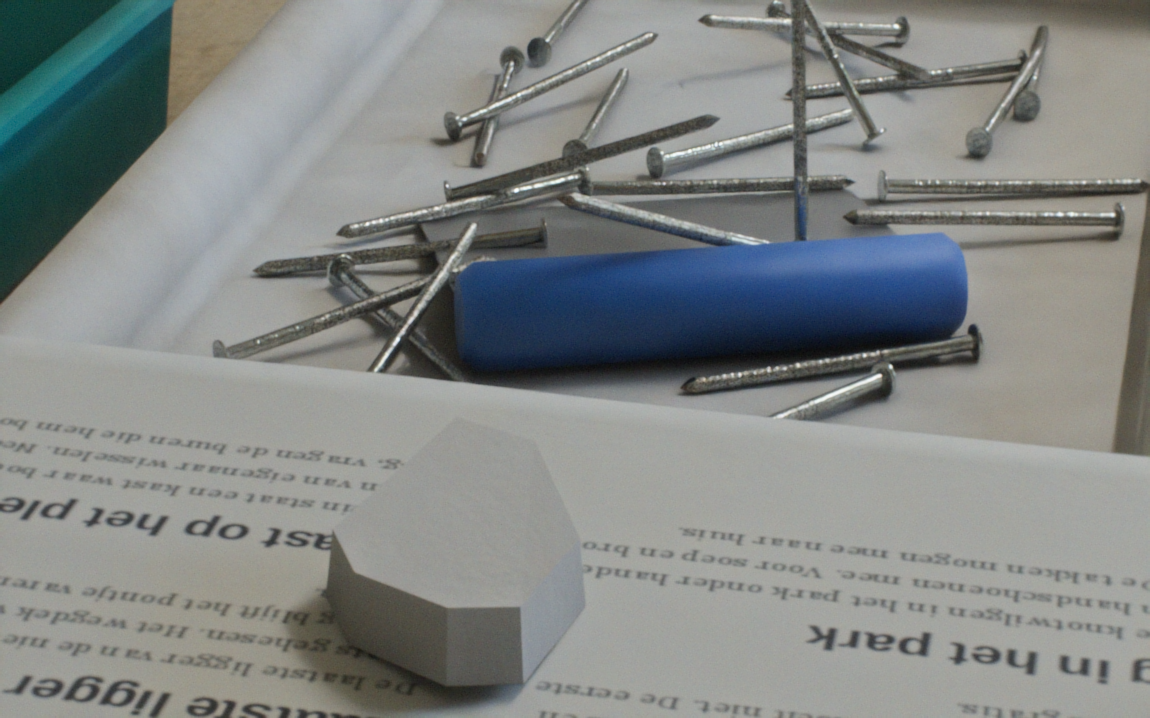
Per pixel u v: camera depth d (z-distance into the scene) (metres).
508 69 0.916
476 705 0.440
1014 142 0.883
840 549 0.483
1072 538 0.488
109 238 0.750
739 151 0.874
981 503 0.498
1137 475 0.507
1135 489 0.503
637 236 0.803
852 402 0.730
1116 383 0.741
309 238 0.814
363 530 0.461
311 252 0.806
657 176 0.854
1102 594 0.472
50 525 0.487
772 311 0.739
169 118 0.993
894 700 0.443
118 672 0.447
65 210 0.888
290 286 0.786
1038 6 0.975
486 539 0.454
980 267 0.802
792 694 0.444
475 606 0.436
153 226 0.767
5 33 0.972
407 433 0.517
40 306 0.714
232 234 0.807
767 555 0.481
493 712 0.439
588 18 0.975
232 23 1.076
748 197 0.839
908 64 0.916
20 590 0.468
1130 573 0.478
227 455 0.509
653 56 0.944
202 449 0.511
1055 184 0.845
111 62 0.904
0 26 0.971
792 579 0.474
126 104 0.920
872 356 0.742
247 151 0.824
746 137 0.871
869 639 0.459
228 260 0.797
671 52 0.948
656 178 0.854
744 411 0.725
